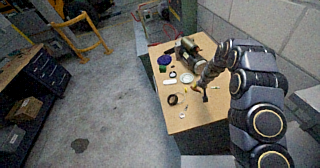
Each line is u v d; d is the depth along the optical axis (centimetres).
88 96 246.3
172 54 111.3
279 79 18.2
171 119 70.7
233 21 78.8
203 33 123.4
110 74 279.0
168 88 86.2
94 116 210.2
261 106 17.3
